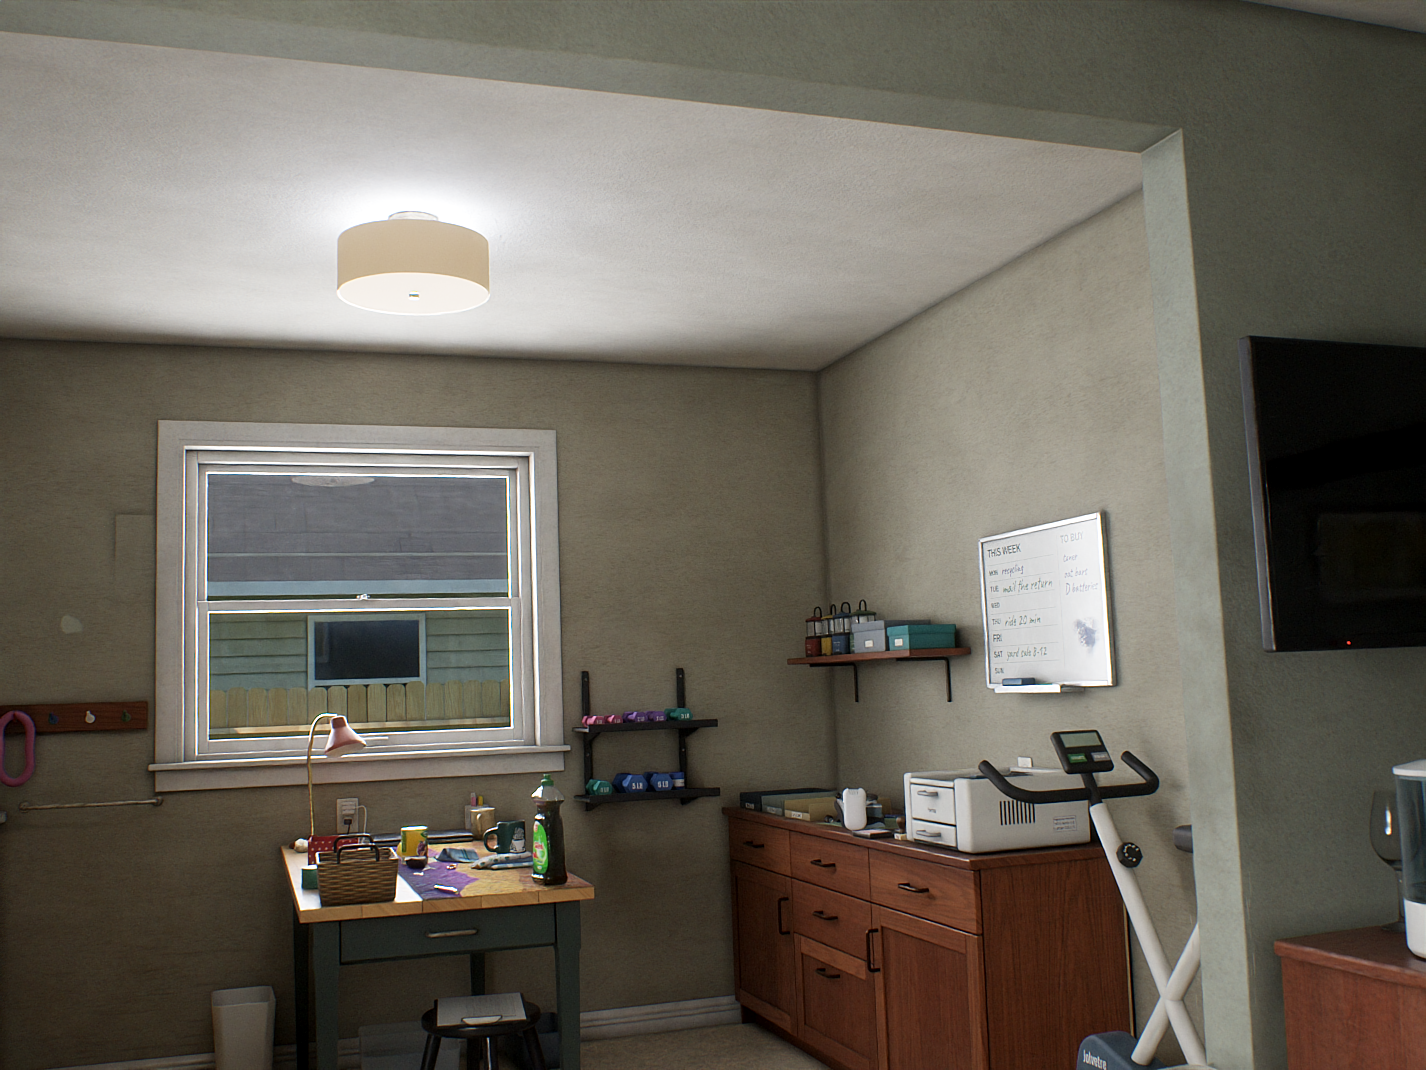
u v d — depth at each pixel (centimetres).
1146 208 250.5
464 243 338.6
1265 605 223.1
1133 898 298.1
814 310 453.0
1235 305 240.3
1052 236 384.3
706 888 502.6
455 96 279.5
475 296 353.4
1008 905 339.1
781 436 534.5
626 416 514.6
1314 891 230.8
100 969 433.1
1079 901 345.8
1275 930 227.2
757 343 494.4
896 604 477.7
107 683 444.3
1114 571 358.7
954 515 439.3
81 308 416.8
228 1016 417.2
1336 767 235.4
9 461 442.5
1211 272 239.4
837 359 523.6
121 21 188.1
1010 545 405.4
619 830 494.5
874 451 494.6
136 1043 433.9
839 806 429.1
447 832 455.4
